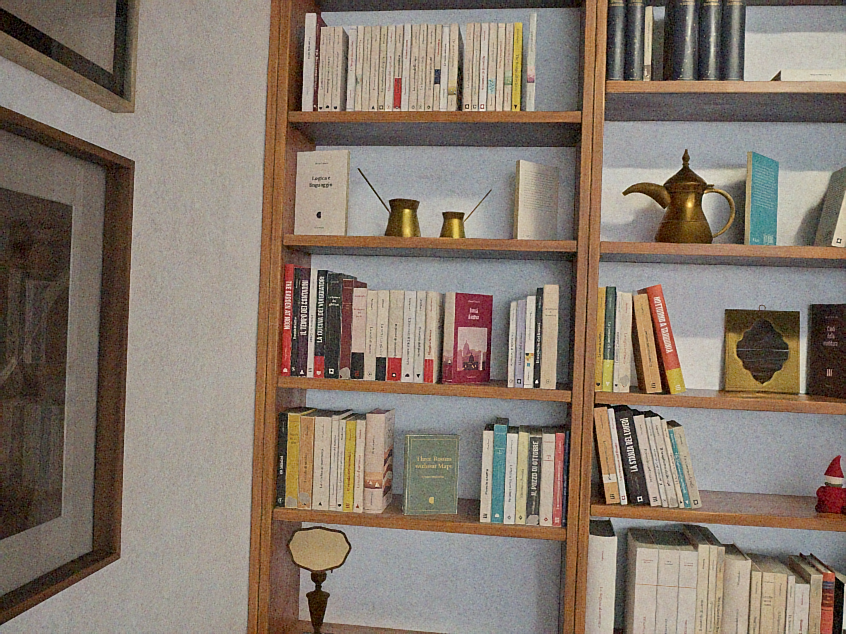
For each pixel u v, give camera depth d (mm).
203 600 1296
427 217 1671
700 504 1410
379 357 1488
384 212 1684
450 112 1459
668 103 1475
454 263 1662
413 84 1488
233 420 1403
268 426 1498
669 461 1417
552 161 1635
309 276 1514
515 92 1459
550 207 1585
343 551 1560
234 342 1395
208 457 1298
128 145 1007
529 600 1635
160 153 1094
